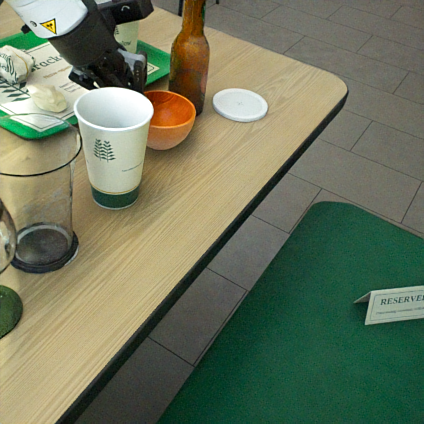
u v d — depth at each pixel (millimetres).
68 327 537
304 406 811
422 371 889
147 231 649
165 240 641
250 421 782
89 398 502
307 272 1009
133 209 676
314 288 983
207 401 804
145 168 741
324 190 1953
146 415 1249
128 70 733
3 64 834
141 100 633
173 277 600
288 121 876
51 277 581
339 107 953
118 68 702
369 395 842
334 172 2044
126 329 542
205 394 816
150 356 1362
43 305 553
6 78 848
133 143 600
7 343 518
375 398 840
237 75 975
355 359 885
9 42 931
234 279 1583
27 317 541
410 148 2227
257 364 850
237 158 784
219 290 1546
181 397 825
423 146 2249
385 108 2456
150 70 944
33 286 570
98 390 513
